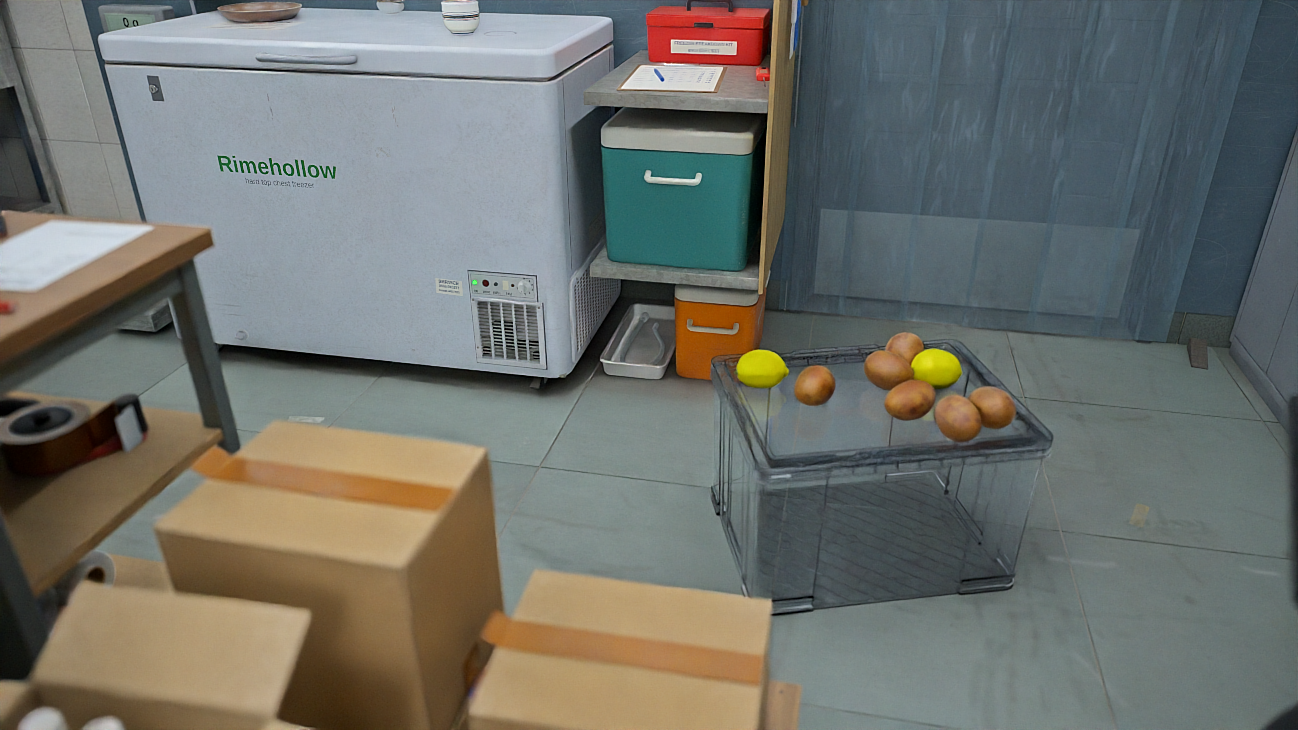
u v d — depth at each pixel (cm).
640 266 226.6
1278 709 148.3
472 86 203.4
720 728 100.4
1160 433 221.9
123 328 268.4
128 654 86.5
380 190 219.9
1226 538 186.6
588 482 204.2
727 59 235.9
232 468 110.0
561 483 203.9
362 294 234.5
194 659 85.7
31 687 85.8
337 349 244.2
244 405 234.2
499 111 204.7
